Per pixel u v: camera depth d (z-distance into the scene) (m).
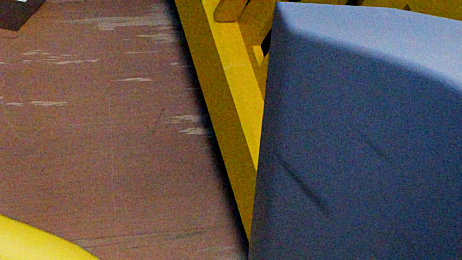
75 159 0.345
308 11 0.090
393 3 0.264
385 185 0.066
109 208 0.340
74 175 0.342
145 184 0.347
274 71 0.091
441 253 0.060
